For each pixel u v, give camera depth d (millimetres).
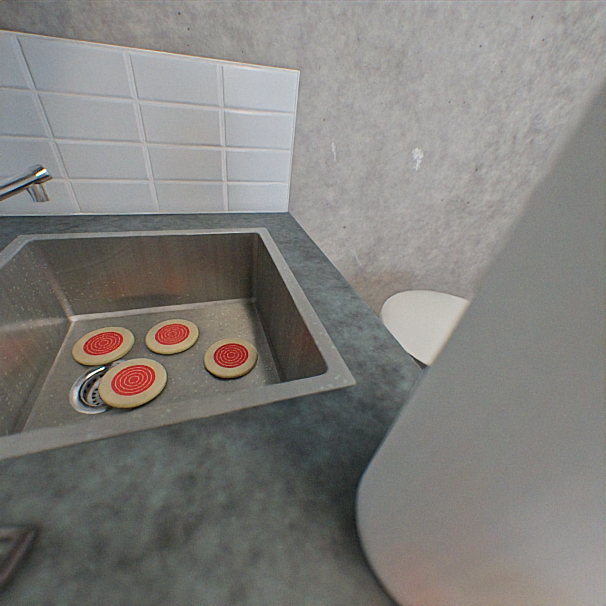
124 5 453
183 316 657
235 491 214
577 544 80
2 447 224
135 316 642
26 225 545
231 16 496
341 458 241
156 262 594
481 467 97
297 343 427
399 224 882
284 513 206
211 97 551
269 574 179
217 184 651
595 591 85
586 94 792
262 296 652
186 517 199
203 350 578
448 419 111
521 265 84
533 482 83
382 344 361
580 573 84
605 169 63
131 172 588
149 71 503
